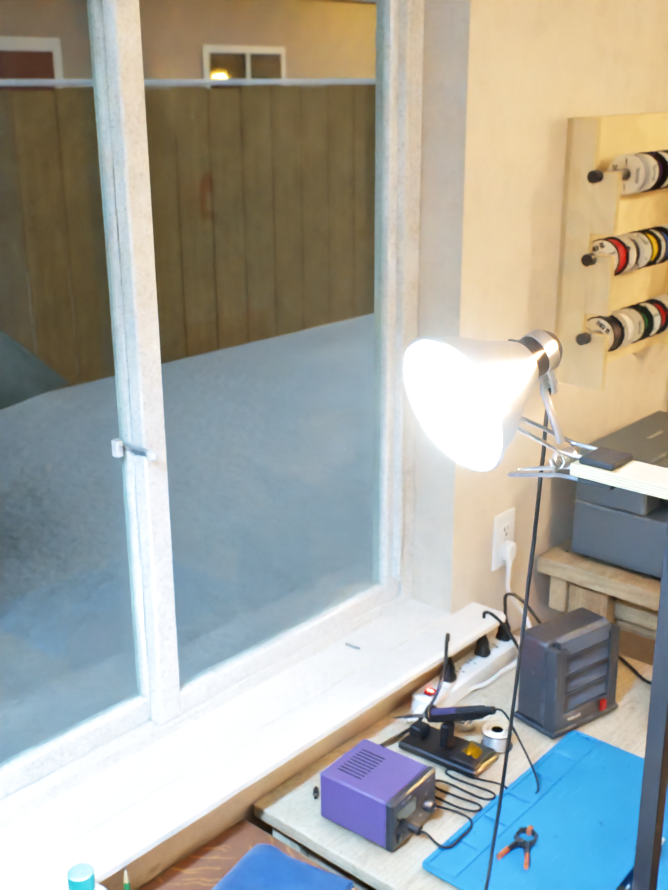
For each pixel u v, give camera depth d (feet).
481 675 6.634
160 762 5.293
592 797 5.588
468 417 3.333
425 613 6.749
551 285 6.837
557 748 5.973
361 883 5.365
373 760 5.454
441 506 6.592
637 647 9.111
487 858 5.147
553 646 6.014
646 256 7.042
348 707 5.745
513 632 7.284
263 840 5.384
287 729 5.553
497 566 7.035
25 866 4.606
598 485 3.486
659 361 8.263
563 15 6.300
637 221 7.435
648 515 6.938
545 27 6.189
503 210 6.260
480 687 6.600
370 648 6.337
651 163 6.865
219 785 5.118
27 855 4.670
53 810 4.954
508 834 5.310
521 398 3.317
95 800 5.019
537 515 3.845
